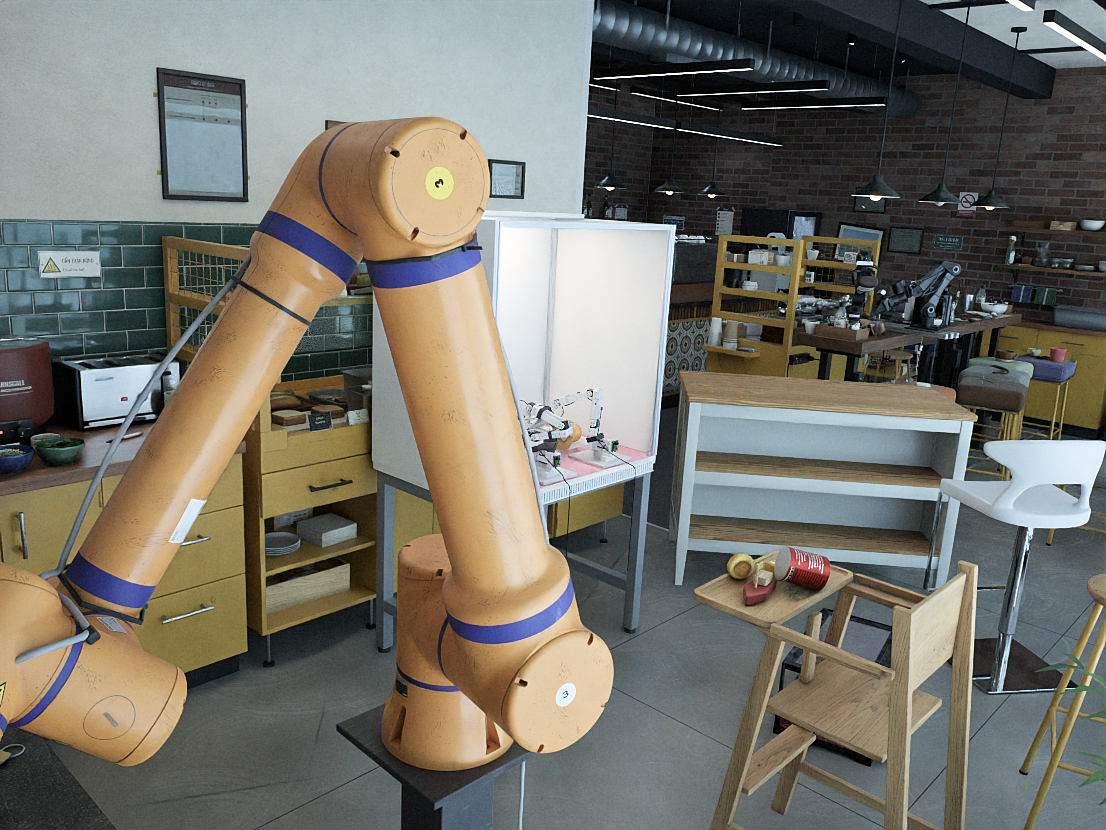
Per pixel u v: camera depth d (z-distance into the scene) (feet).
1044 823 8.673
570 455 11.157
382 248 2.866
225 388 3.080
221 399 3.078
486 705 3.538
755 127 31.293
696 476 13.193
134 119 10.403
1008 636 11.517
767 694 7.054
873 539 13.627
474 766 4.103
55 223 10.021
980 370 19.613
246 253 9.473
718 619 12.587
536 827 8.233
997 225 26.388
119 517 3.020
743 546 13.391
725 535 13.453
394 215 2.700
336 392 12.269
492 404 3.120
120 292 10.678
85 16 9.824
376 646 11.327
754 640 12.032
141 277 10.820
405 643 4.089
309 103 11.962
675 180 33.847
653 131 34.222
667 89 28.672
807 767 8.330
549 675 3.451
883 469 13.580
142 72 10.364
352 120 12.485
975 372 19.464
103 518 3.047
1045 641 12.467
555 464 10.224
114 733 2.667
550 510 13.858
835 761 9.472
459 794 3.949
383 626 11.055
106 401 9.825
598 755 9.352
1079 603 13.788
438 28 13.222
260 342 3.110
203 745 9.157
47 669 2.525
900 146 27.987
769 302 28.328
